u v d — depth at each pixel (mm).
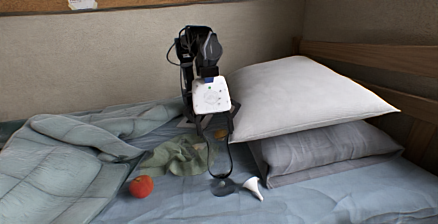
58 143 693
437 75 544
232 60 1323
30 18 1073
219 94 489
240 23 1231
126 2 1092
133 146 769
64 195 543
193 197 535
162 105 1012
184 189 566
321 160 589
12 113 1266
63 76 1214
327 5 1039
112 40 1169
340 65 1001
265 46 1315
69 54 1168
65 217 456
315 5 1138
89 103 1306
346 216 456
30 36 1106
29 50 1133
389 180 535
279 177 576
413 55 594
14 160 595
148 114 930
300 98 575
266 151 590
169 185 586
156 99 1362
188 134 828
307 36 1261
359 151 611
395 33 712
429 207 476
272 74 729
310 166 589
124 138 846
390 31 728
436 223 503
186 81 873
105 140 688
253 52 1320
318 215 454
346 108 523
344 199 485
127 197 554
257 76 764
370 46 730
